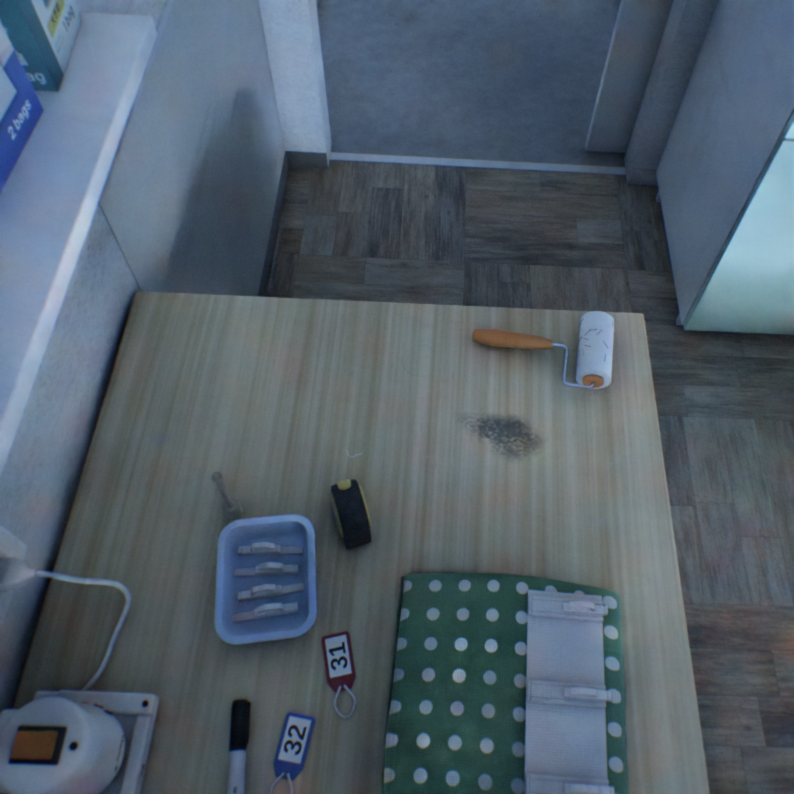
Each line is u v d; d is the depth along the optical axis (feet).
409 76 8.323
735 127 5.509
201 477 3.200
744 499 5.918
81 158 2.057
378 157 7.639
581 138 7.954
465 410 3.434
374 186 7.440
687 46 6.345
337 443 3.315
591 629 2.811
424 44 8.626
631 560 3.111
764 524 5.818
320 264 6.901
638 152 7.308
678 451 6.105
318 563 3.036
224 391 3.419
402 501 3.192
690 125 6.497
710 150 5.995
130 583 2.957
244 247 5.908
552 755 2.585
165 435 3.291
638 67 6.967
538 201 7.452
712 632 5.373
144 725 2.620
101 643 2.837
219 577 2.896
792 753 4.993
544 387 3.519
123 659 2.812
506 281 6.913
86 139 2.095
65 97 2.178
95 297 3.345
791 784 4.897
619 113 7.401
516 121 8.037
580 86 8.389
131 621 2.883
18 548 2.653
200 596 2.945
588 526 3.178
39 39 2.073
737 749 4.988
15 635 2.794
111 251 3.491
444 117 8.010
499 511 3.191
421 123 7.943
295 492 3.187
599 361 3.423
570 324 3.713
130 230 3.683
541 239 7.198
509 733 2.624
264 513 3.132
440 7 9.002
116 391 3.390
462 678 2.703
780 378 6.522
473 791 2.528
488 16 8.961
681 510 5.842
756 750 4.991
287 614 2.918
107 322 3.479
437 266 6.961
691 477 5.991
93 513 3.094
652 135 7.134
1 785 2.176
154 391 3.400
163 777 2.621
